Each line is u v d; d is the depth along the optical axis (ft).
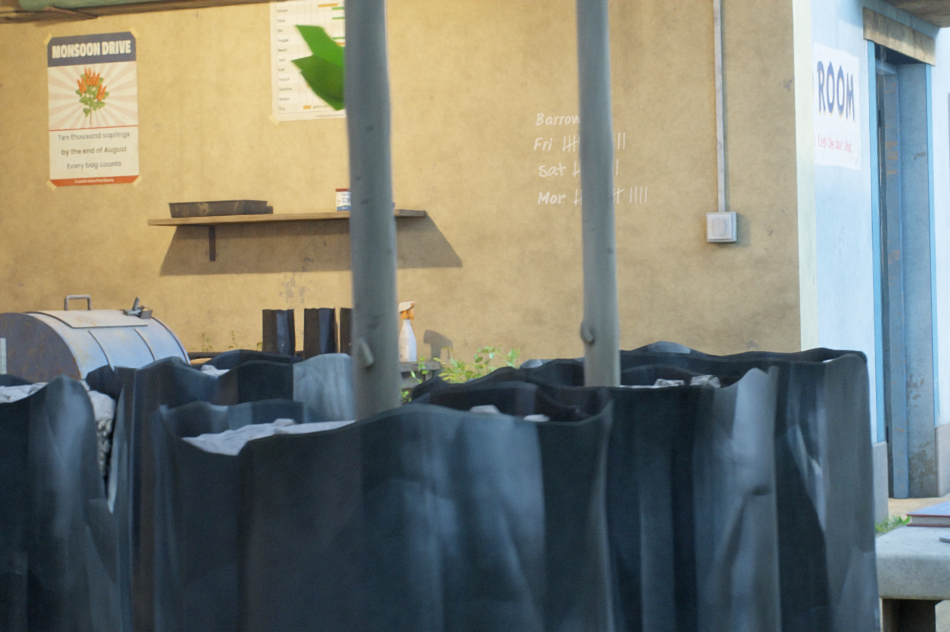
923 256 34.471
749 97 25.808
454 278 27.203
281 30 28.078
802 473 2.140
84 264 29.175
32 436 1.950
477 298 27.089
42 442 1.958
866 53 31.010
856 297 30.168
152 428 1.341
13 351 20.662
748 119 25.813
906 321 34.572
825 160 28.844
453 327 27.209
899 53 32.935
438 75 27.278
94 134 29.107
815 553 2.140
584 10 1.750
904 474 34.434
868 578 2.230
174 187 28.667
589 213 1.752
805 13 26.090
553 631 1.239
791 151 25.623
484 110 27.051
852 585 2.188
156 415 1.331
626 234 26.373
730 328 25.898
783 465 2.135
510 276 26.927
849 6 30.200
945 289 35.396
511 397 1.443
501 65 26.966
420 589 1.185
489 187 27.028
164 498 1.257
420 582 1.185
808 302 25.906
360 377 1.314
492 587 1.204
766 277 25.736
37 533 1.957
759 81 25.763
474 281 27.104
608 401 1.277
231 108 28.354
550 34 26.729
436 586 1.193
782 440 2.136
